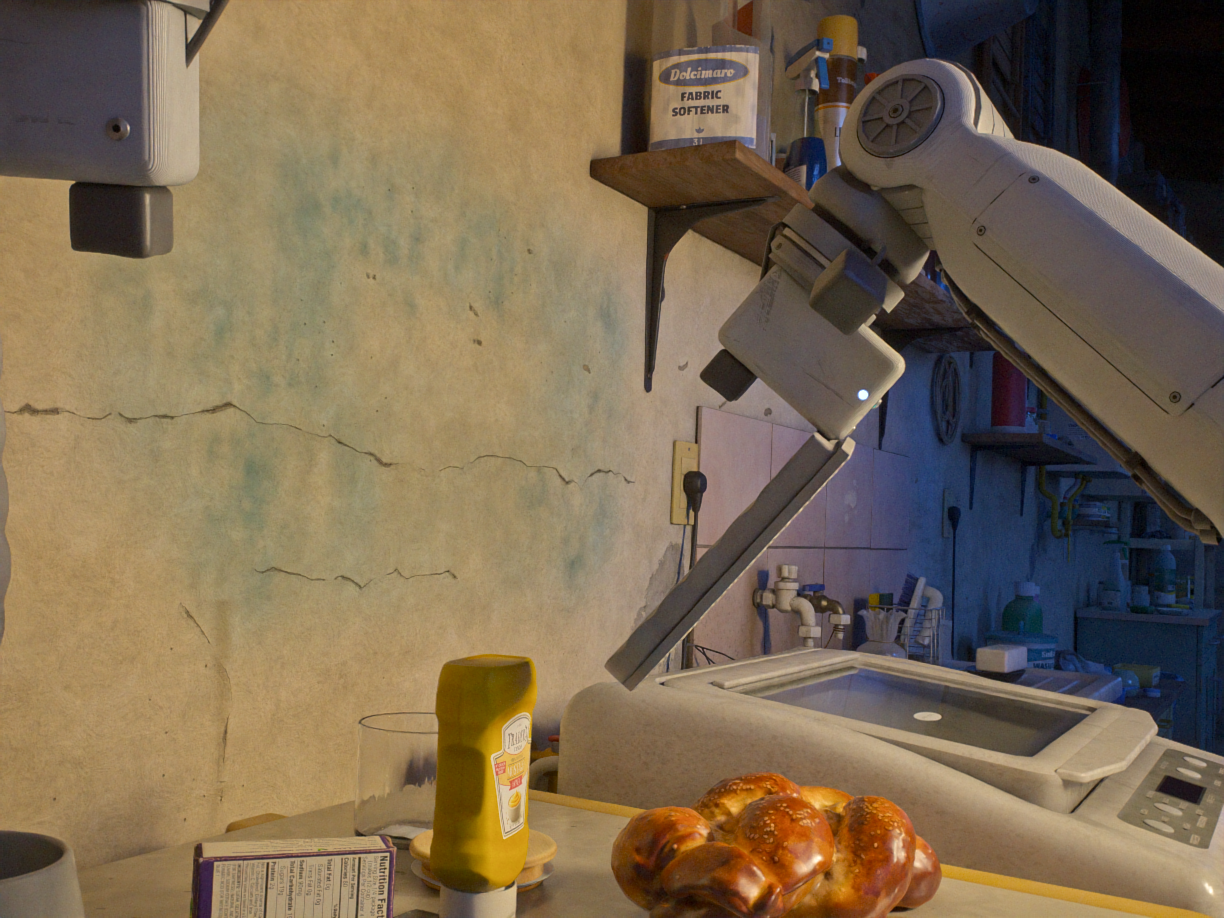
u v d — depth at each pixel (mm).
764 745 986
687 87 1478
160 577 926
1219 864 868
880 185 547
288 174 1037
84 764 870
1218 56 4497
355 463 1113
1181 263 461
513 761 646
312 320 1064
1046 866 868
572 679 1446
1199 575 5347
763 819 656
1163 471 453
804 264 562
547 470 1394
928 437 2780
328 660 1085
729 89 1463
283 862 521
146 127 315
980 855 892
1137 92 5169
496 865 627
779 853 637
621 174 1451
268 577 1022
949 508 2908
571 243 1434
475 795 624
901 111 541
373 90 1129
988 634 2961
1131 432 460
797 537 2045
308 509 1062
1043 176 498
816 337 574
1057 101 4130
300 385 1052
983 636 3270
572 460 1441
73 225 325
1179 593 4974
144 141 316
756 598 1881
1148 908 741
